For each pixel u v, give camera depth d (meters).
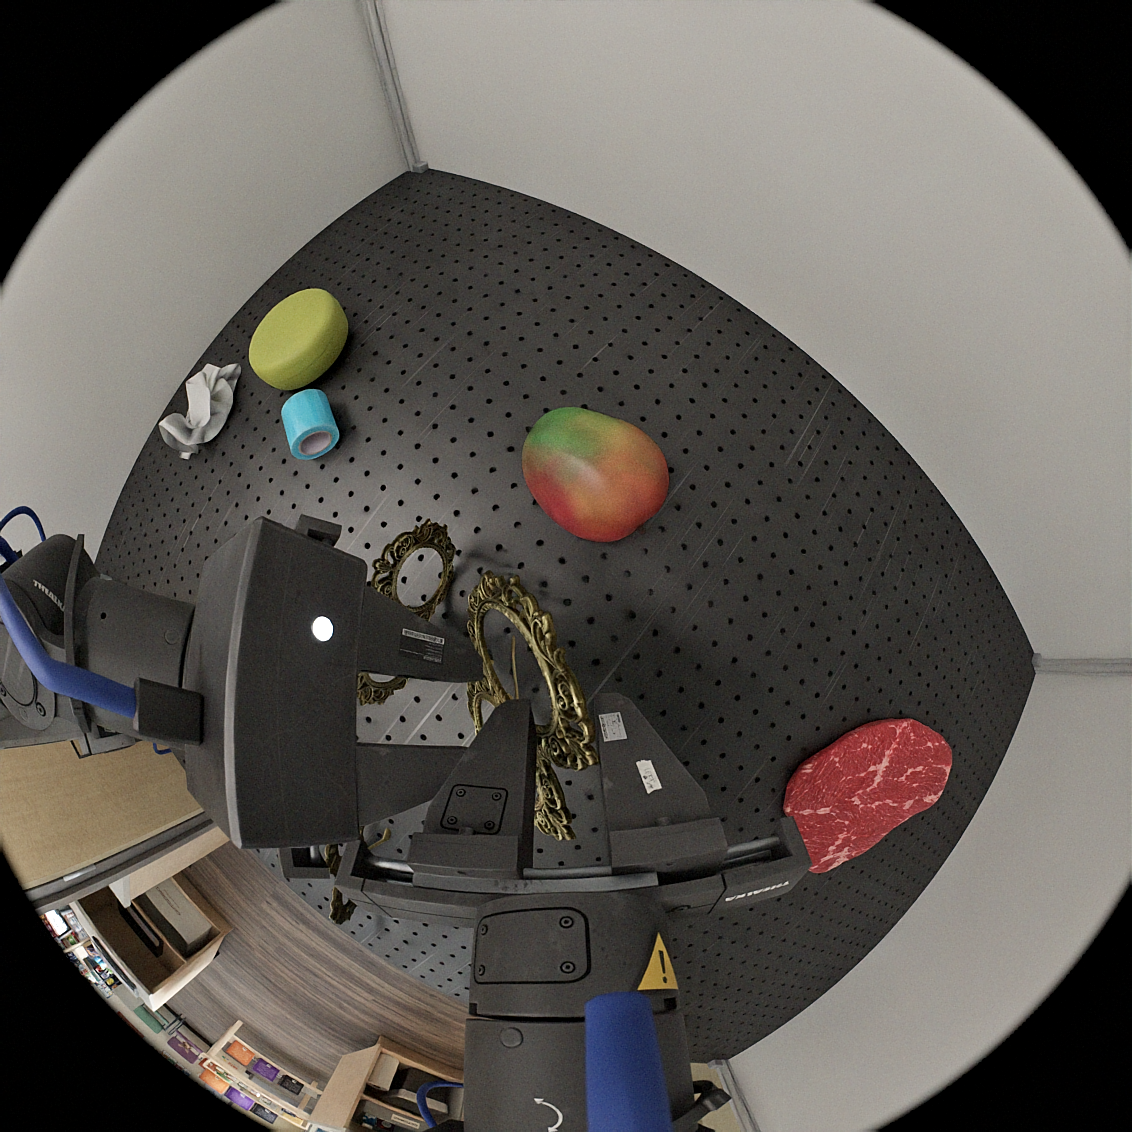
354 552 0.364
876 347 0.318
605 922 0.076
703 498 0.378
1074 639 0.268
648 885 0.097
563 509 0.309
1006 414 0.229
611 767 0.140
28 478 0.146
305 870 0.106
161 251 0.196
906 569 0.379
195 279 0.284
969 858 0.293
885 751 0.338
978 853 0.283
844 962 0.316
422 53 0.174
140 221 0.125
